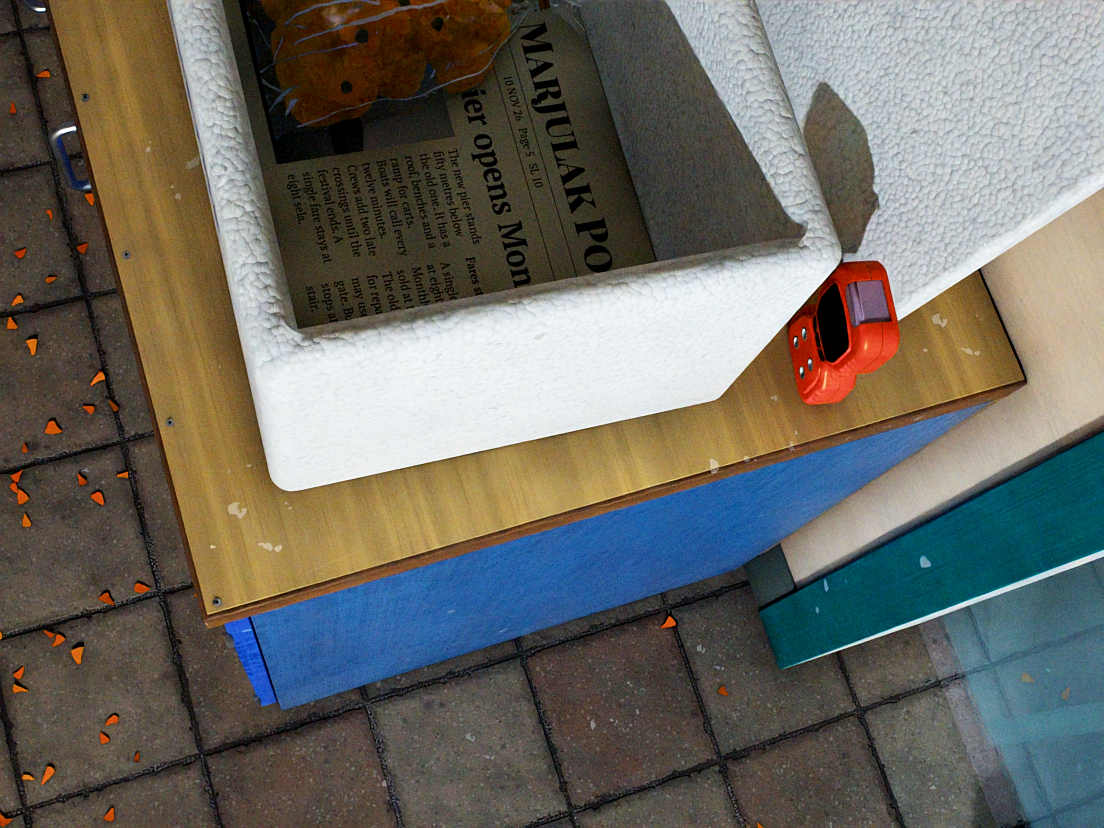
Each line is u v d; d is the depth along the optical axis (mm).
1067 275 966
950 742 1719
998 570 1146
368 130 973
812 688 1709
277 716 1585
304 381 698
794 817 1655
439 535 921
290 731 1582
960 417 1097
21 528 1599
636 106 977
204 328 937
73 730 1541
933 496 1232
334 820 1560
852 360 901
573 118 1006
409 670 1618
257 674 1223
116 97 979
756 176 799
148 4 1007
